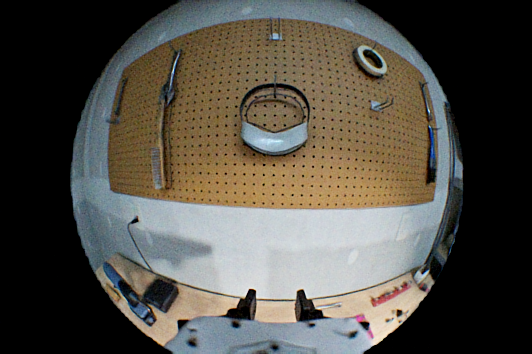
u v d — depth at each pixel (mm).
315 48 354
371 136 392
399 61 318
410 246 471
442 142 373
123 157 447
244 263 508
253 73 382
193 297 467
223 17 355
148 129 423
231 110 404
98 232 598
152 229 515
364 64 322
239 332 53
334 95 380
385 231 463
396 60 321
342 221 463
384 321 247
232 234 490
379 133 388
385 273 499
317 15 335
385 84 354
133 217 510
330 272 500
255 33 353
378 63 329
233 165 429
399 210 446
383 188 415
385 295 380
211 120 411
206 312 405
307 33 343
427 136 365
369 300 410
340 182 420
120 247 573
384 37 313
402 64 319
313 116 395
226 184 439
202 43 364
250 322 64
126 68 374
